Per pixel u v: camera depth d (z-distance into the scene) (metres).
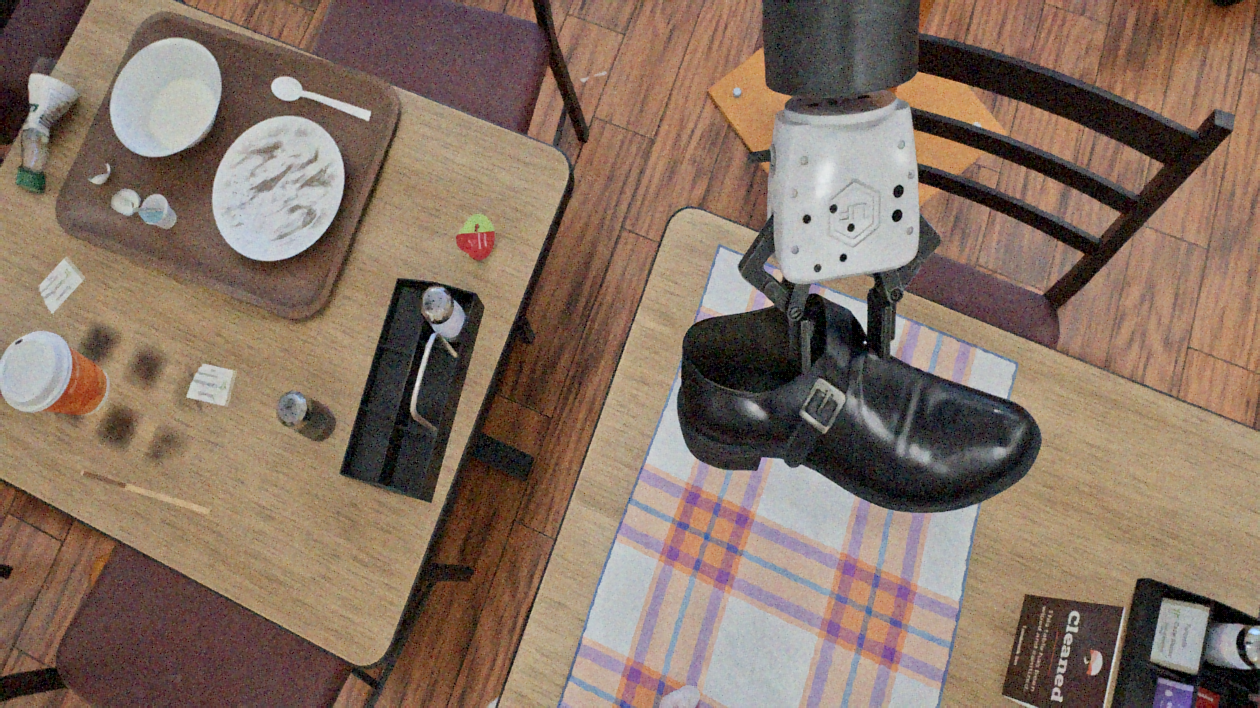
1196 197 1.751
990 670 0.877
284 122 1.067
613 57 1.918
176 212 1.063
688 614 0.910
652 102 1.884
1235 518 0.897
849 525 0.921
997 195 1.130
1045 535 0.906
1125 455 0.920
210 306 1.033
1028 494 0.917
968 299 1.237
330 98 1.087
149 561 1.224
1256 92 1.797
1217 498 0.903
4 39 1.458
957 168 1.787
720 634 0.903
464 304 1.007
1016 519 0.911
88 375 0.972
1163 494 0.907
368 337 1.009
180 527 0.970
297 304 1.010
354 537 0.954
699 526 0.931
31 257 1.066
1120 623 0.744
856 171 0.536
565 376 1.748
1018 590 0.894
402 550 0.947
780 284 0.595
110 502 0.982
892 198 0.547
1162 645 0.858
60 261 1.061
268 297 1.013
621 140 1.867
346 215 1.039
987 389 0.946
